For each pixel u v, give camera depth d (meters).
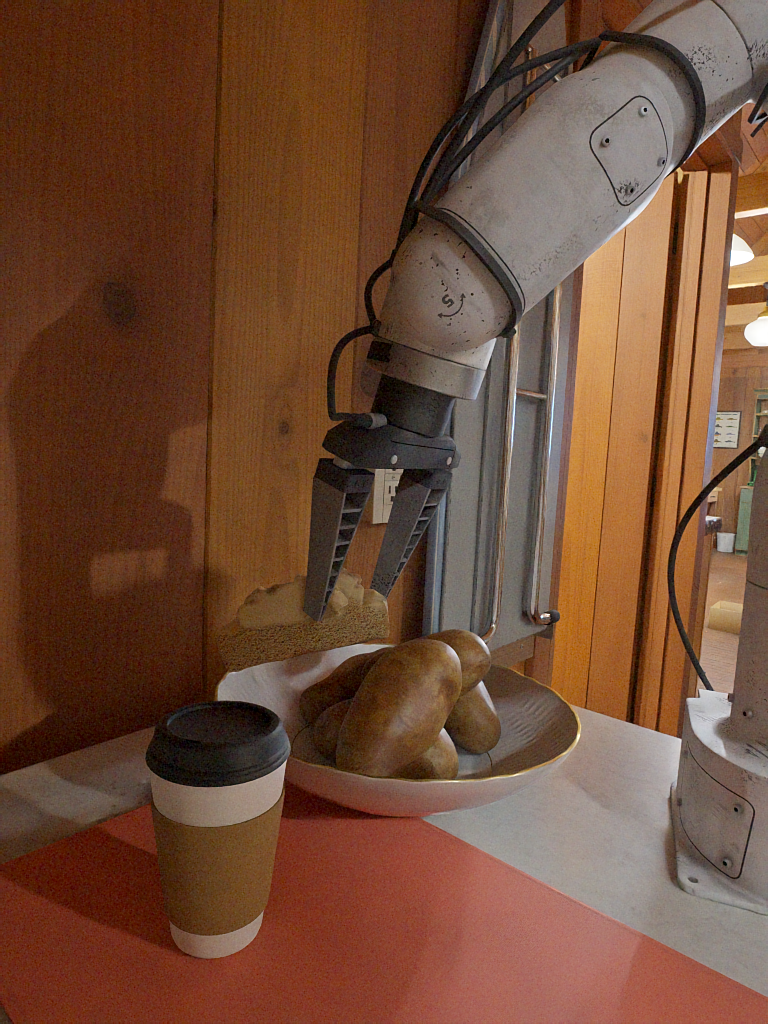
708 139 1.722
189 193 0.584
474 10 0.876
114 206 0.534
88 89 0.508
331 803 0.426
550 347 0.974
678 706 2.005
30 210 0.486
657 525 2.025
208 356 0.619
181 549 0.617
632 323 2.001
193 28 0.569
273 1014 0.265
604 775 0.488
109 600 0.567
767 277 4.590
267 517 0.693
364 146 0.747
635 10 1.234
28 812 0.404
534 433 1.009
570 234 0.319
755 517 0.380
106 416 0.548
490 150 0.321
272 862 0.302
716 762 0.369
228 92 0.603
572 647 2.178
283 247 0.672
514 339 0.884
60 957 0.288
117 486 0.562
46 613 0.527
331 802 0.391
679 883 0.362
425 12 0.801
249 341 0.652
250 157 0.629
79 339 0.524
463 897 0.341
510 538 0.985
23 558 0.509
